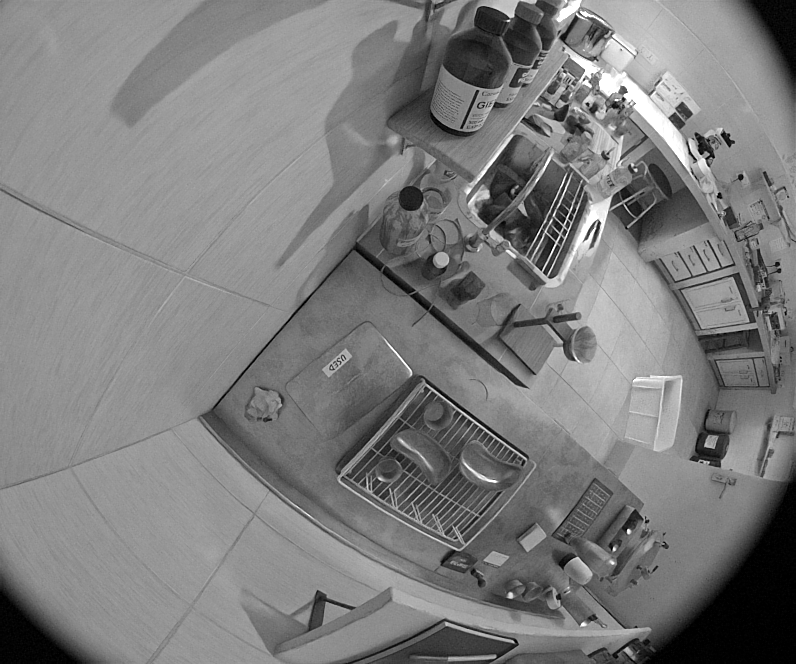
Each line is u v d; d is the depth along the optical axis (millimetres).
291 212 312
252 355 569
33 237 72
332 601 219
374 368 573
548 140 733
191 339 297
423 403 564
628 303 1462
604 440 1219
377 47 200
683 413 1173
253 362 589
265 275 368
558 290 606
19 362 80
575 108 767
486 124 326
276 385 576
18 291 71
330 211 404
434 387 571
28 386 90
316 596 240
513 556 433
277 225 305
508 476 476
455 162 309
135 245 148
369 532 480
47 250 83
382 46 204
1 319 62
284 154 226
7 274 61
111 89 71
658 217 1418
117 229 126
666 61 657
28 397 91
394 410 561
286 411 561
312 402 555
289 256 393
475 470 490
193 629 88
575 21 806
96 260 122
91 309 135
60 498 110
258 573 236
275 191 256
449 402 535
